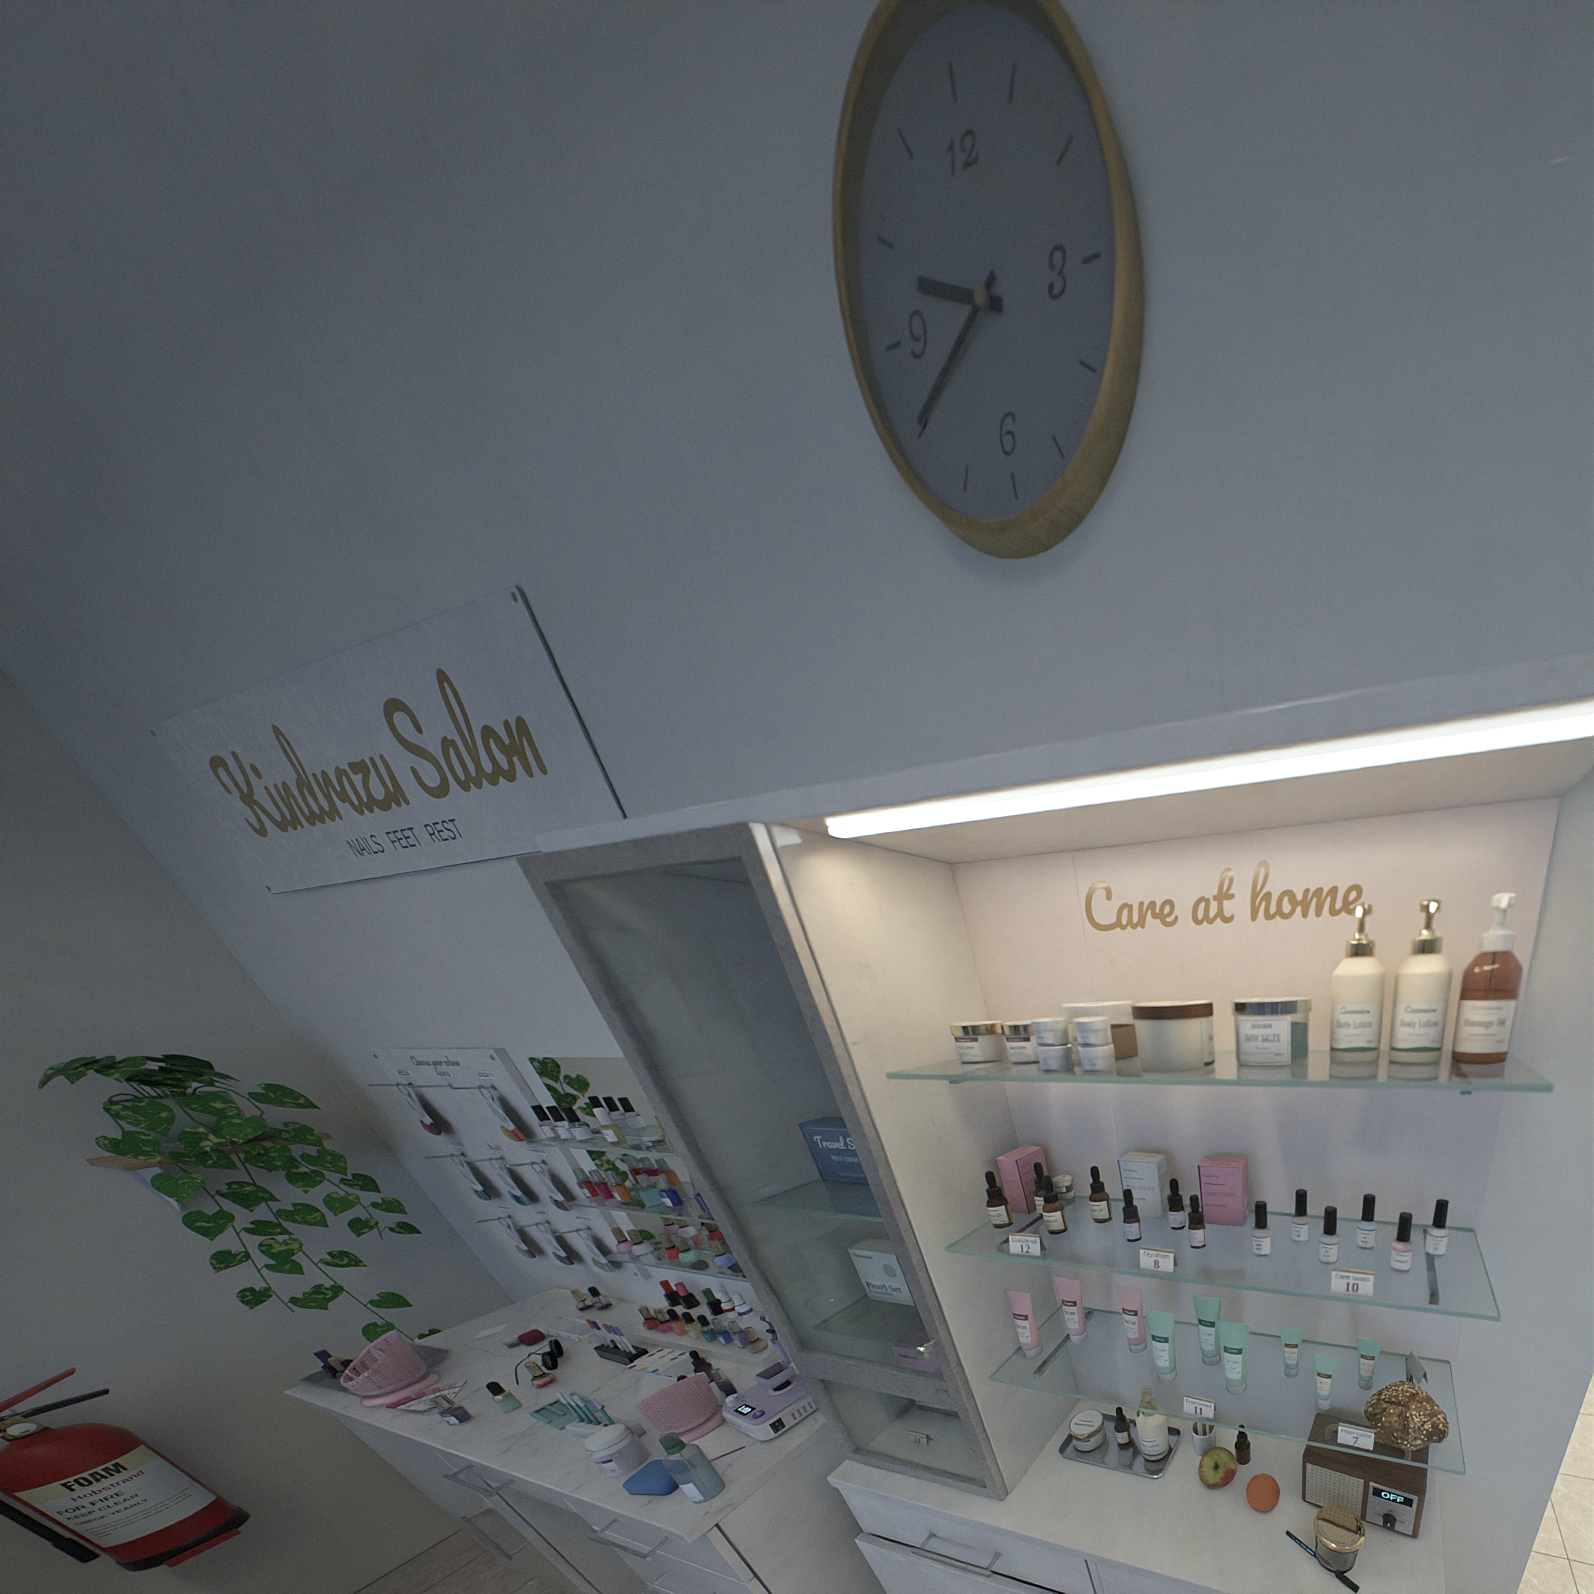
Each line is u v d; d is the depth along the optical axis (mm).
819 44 457
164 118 607
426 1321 1667
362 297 632
